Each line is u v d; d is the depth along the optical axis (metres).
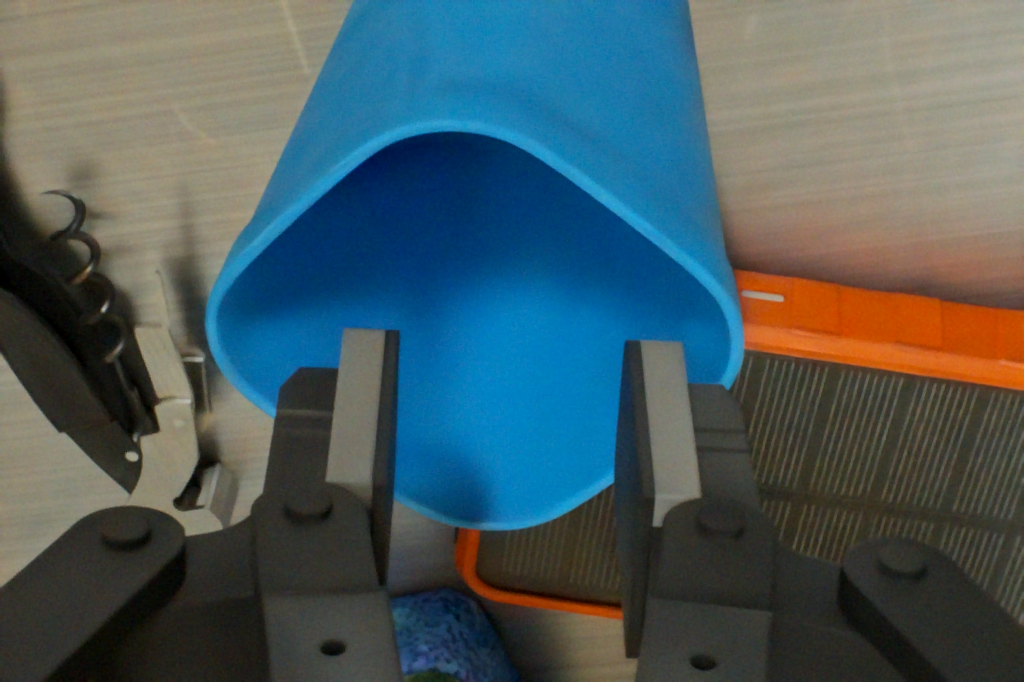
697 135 0.345
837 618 0.246
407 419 0.358
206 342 0.469
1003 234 0.432
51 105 0.434
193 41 0.422
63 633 0.229
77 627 0.230
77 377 0.459
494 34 0.326
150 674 0.245
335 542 0.244
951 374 0.429
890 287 0.443
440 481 0.355
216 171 0.440
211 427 0.484
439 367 0.369
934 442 0.443
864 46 0.409
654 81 0.343
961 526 0.456
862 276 0.442
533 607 0.510
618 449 0.292
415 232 0.382
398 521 0.496
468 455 0.360
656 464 0.262
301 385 0.281
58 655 0.226
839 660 0.245
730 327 0.322
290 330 0.351
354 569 0.240
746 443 0.274
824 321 0.431
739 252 0.441
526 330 0.376
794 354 0.429
